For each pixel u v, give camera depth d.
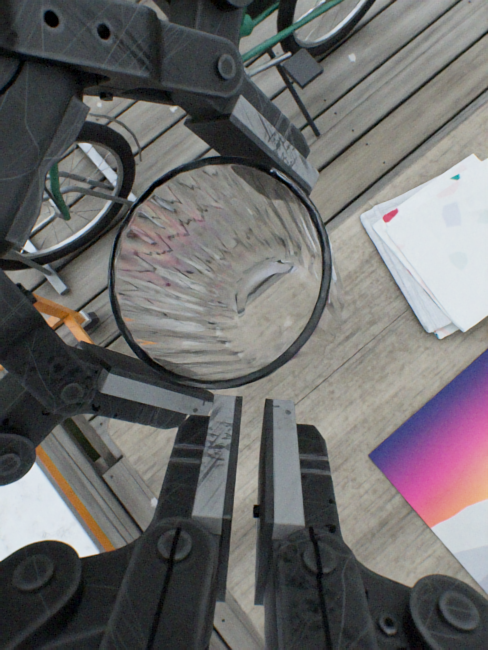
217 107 0.111
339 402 0.480
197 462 0.090
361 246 0.504
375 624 0.064
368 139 1.443
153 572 0.063
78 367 0.101
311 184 0.131
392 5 1.511
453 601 0.061
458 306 0.476
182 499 0.081
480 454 0.465
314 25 1.510
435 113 1.449
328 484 0.087
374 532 0.459
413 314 0.491
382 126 1.448
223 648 1.233
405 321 0.490
